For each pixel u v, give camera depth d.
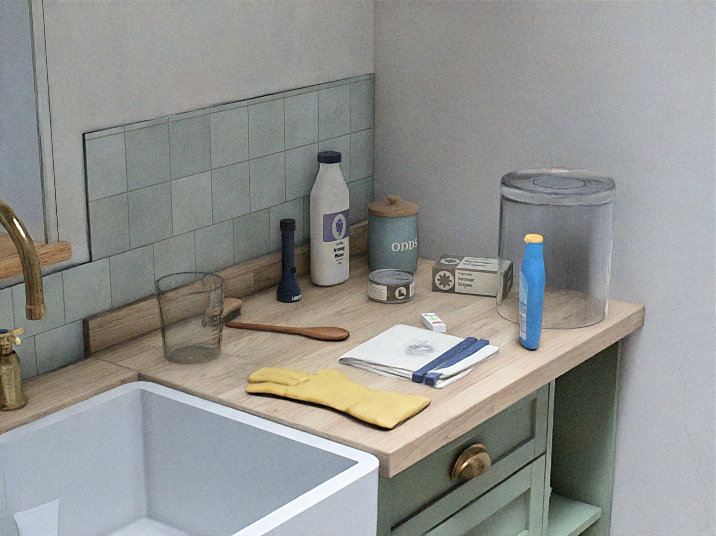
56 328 2.142
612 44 2.372
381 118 2.721
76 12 2.068
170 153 2.274
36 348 2.116
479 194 2.620
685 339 2.423
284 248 2.433
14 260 2.032
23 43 2.029
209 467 2.036
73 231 2.146
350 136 2.668
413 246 2.600
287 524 1.686
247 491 1.996
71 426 1.995
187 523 2.097
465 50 2.560
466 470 2.076
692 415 2.451
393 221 2.567
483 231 2.635
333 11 2.568
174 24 2.239
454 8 2.553
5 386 1.972
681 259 2.390
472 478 2.132
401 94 2.677
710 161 2.312
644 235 2.423
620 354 2.497
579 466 2.600
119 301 2.243
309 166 2.582
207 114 2.328
